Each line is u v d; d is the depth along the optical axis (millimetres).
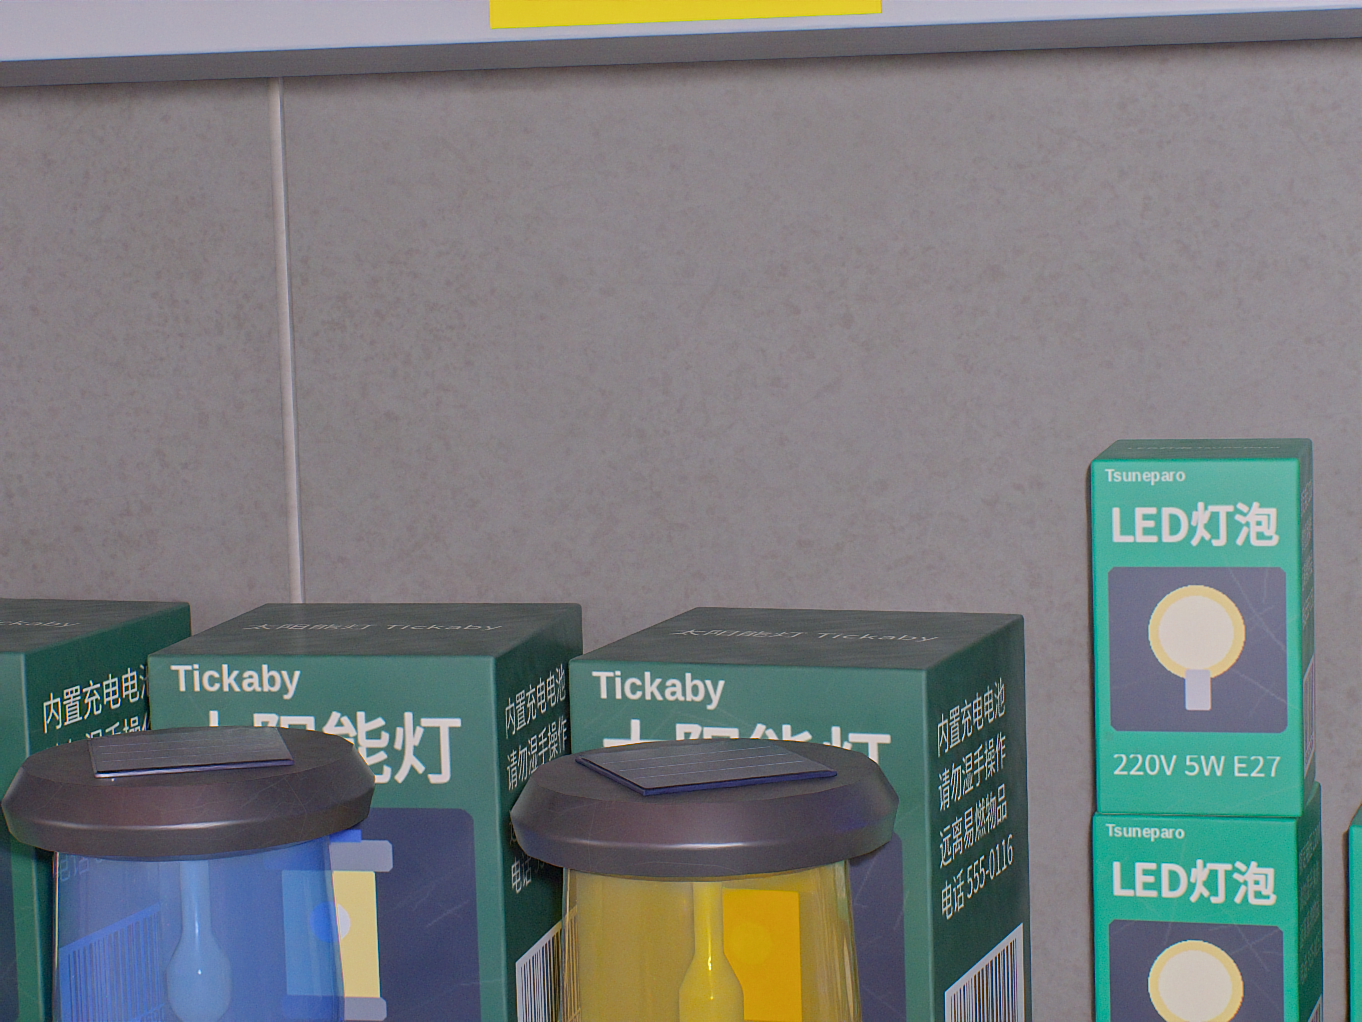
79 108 1178
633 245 1124
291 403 1170
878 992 986
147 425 1184
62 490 1197
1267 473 984
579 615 1123
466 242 1141
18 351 1195
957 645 1011
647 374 1128
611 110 1121
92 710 1096
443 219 1143
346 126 1149
